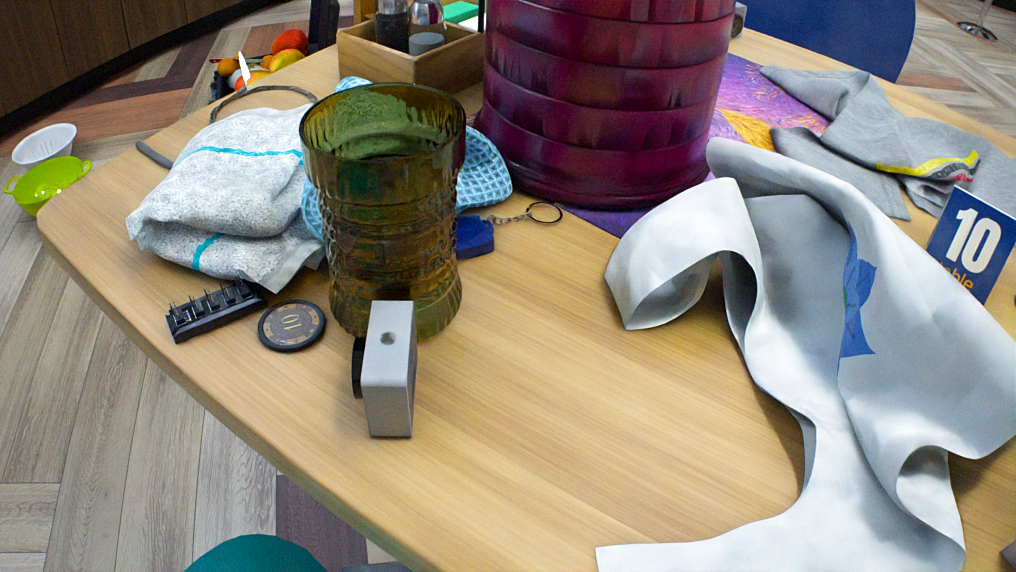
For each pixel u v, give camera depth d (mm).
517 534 280
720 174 425
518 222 445
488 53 452
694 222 359
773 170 376
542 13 385
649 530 282
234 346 353
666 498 295
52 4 1931
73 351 1290
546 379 346
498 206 458
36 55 1967
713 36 395
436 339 364
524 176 462
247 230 381
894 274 300
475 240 414
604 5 366
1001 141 616
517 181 464
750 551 262
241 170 423
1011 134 2412
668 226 366
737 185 381
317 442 310
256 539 549
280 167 423
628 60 387
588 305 389
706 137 471
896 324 300
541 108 426
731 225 355
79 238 418
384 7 554
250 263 374
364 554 1018
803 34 1107
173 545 988
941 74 2857
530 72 416
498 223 444
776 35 1137
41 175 1665
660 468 307
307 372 342
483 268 409
